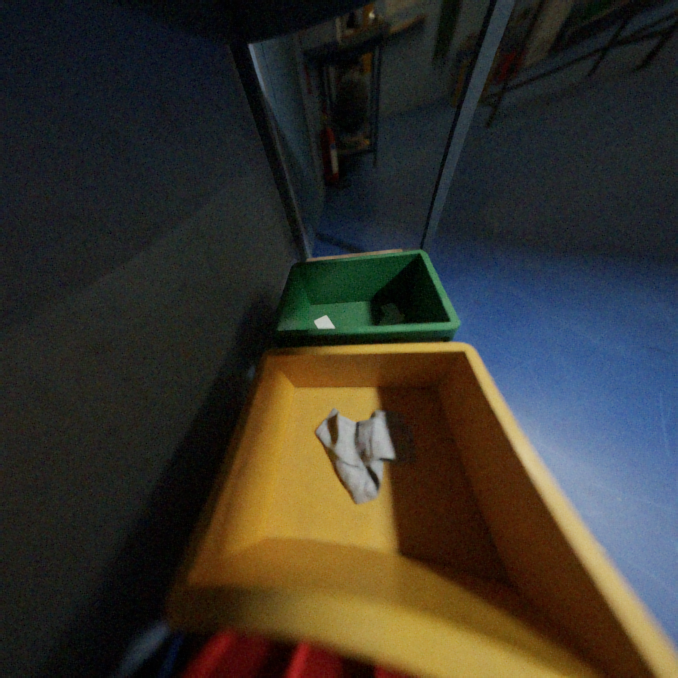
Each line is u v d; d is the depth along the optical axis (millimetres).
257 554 294
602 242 1017
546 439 564
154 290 320
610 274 891
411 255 562
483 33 547
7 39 250
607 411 595
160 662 362
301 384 518
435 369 407
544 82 3315
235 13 539
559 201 1306
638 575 451
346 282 651
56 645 261
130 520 298
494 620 224
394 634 196
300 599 211
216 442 430
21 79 249
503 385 656
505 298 884
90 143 280
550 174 1551
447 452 403
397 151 2847
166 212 351
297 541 348
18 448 220
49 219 240
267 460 379
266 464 376
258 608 213
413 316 638
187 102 430
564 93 2718
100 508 270
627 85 2309
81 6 310
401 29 4255
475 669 187
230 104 570
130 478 292
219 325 448
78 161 267
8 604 231
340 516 368
